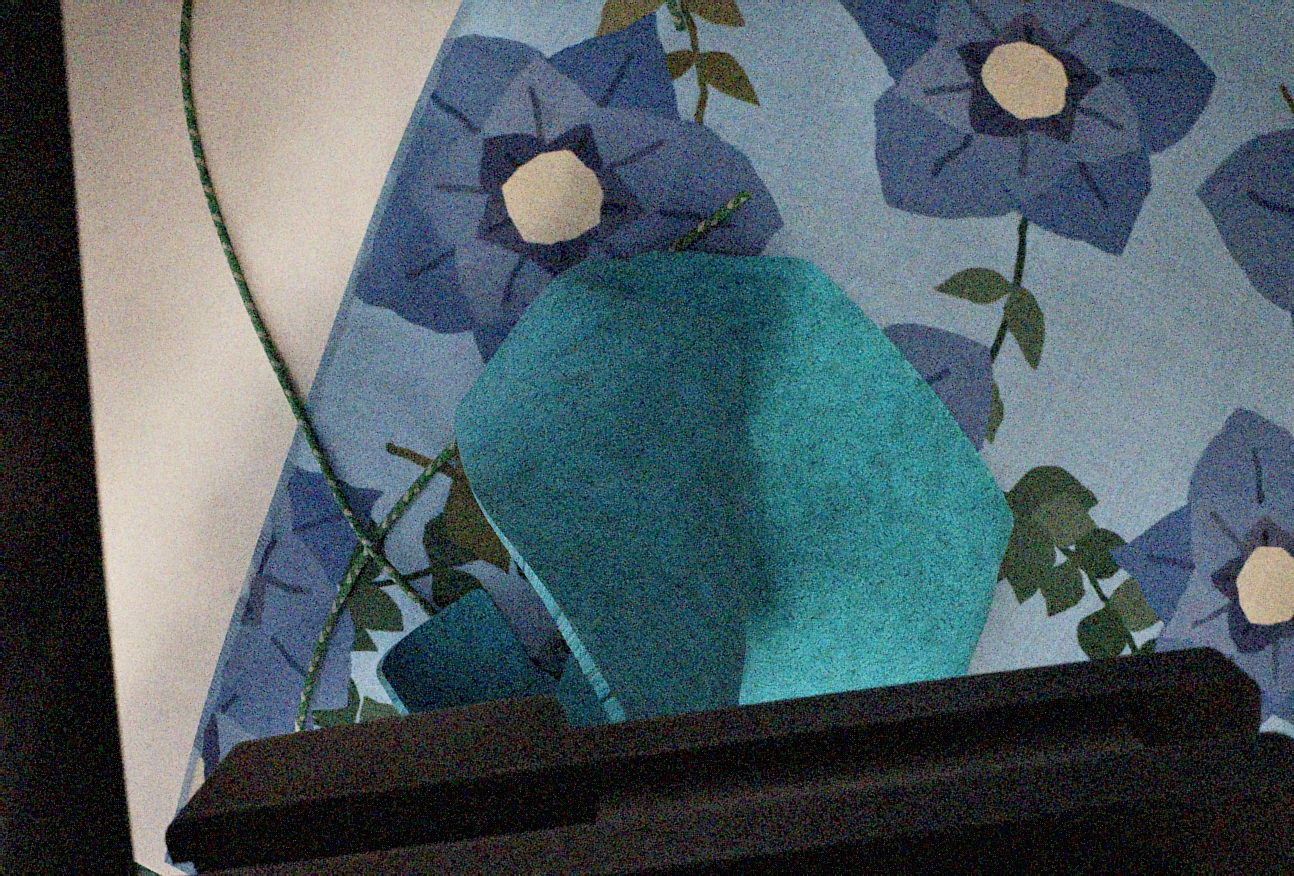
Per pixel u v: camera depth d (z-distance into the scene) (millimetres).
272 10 287
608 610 181
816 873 68
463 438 263
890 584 309
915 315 302
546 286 313
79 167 311
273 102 299
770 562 309
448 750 90
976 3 264
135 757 387
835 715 84
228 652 366
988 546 315
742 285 301
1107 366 299
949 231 292
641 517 207
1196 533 312
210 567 357
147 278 324
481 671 352
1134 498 312
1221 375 294
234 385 334
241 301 324
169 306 327
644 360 247
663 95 287
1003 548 318
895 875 68
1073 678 83
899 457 312
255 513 349
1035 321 298
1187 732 81
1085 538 318
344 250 315
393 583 351
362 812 86
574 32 283
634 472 218
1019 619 330
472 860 73
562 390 249
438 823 86
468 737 92
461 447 258
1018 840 66
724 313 306
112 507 354
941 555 312
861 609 308
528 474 223
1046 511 317
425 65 291
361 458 338
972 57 271
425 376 326
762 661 315
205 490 348
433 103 295
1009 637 332
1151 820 66
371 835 87
